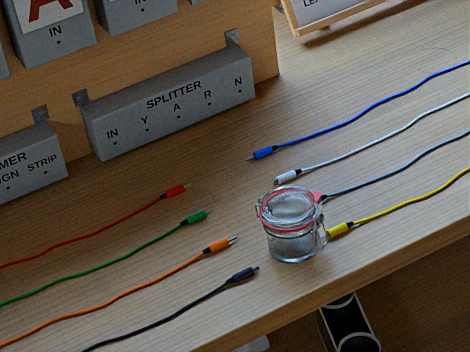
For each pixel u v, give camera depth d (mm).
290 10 1793
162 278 1449
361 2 1833
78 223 1552
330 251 1451
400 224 1472
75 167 1646
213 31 1653
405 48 1767
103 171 1631
